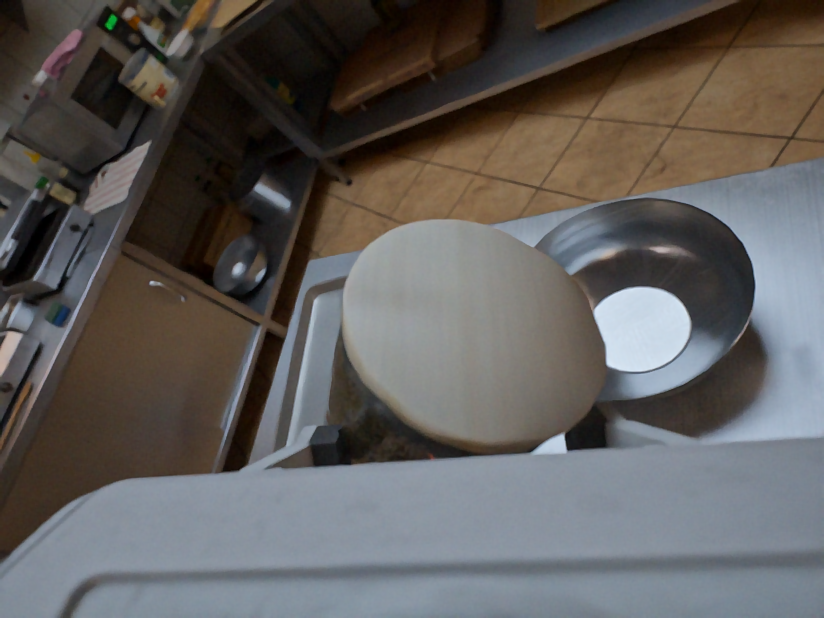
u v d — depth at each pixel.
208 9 2.060
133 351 1.724
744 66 1.491
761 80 1.441
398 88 2.159
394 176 2.327
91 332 1.624
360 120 2.263
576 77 1.889
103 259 1.604
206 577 0.095
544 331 0.151
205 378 1.929
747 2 1.577
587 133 1.745
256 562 0.094
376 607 0.063
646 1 1.519
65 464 1.518
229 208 2.449
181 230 2.591
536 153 1.850
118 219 1.663
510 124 2.004
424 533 0.095
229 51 2.113
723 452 0.106
